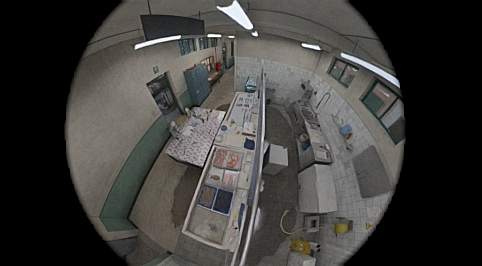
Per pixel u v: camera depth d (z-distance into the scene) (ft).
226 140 7.081
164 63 7.178
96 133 2.767
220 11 3.029
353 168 3.711
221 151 6.707
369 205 1.691
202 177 5.503
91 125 2.392
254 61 11.419
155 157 8.604
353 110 4.326
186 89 11.956
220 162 6.152
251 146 6.434
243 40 9.543
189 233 3.338
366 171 2.417
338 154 5.425
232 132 7.629
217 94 17.124
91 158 2.362
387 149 1.605
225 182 5.206
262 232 5.187
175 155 6.945
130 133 5.525
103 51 1.863
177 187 7.268
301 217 5.574
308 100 11.445
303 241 3.887
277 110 14.481
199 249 4.154
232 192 4.812
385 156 1.661
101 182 2.818
